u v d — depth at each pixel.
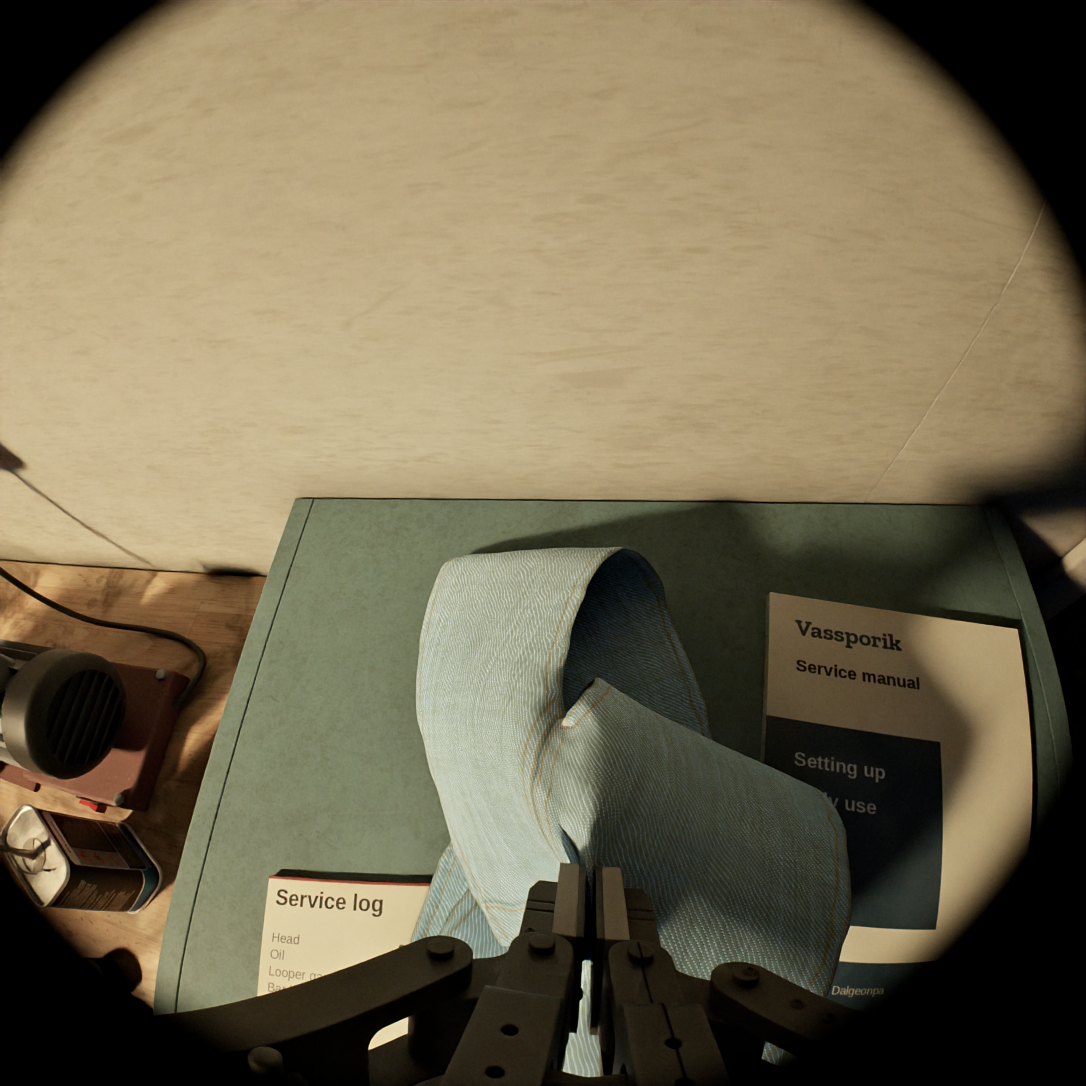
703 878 0.150
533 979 0.084
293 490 0.390
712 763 0.198
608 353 0.259
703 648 0.300
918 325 0.224
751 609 0.309
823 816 0.197
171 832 0.400
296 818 0.274
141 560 0.534
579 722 0.180
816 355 0.246
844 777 0.247
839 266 0.207
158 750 0.427
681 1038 0.063
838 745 0.256
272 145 0.186
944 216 0.181
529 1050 0.061
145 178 0.197
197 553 0.503
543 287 0.232
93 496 0.428
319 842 0.267
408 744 0.290
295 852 0.265
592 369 0.268
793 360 0.251
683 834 0.157
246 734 0.302
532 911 0.115
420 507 0.377
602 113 0.170
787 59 0.148
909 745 0.250
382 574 0.351
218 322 0.262
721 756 0.209
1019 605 0.286
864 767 0.248
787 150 0.172
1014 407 0.255
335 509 0.385
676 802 0.165
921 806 0.234
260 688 0.317
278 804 0.279
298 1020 0.068
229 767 0.293
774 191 0.185
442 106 0.173
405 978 0.082
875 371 0.249
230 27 0.150
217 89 0.168
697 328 0.242
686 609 0.314
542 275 0.227
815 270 0.210
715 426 0.295
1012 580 0.295
